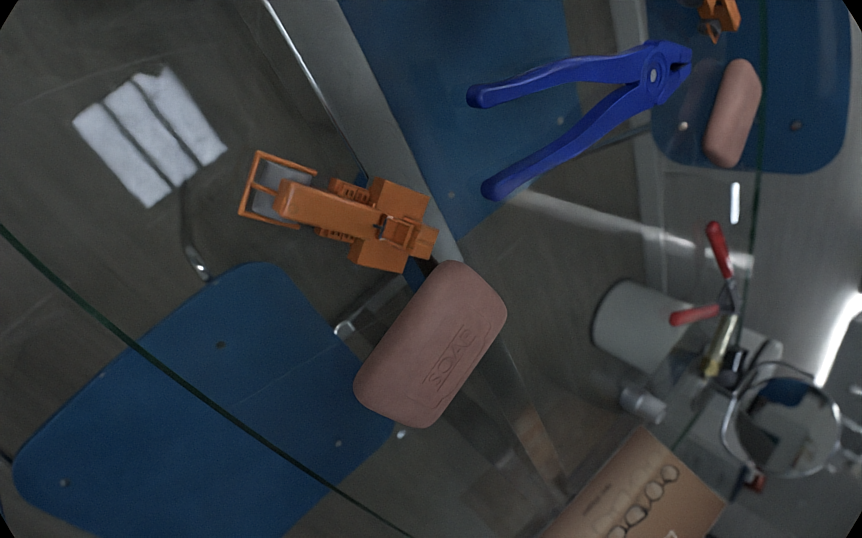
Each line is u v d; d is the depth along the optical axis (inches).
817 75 16.89
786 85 18.07
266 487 23.21
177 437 19.13
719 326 21.99
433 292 8.44
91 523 17.56
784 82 18.06
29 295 26.77
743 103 13.57
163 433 18.61
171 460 19.30
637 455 20.28
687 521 18.40
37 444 14.91
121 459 17.66
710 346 22.34
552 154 9.45
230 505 22.15
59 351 29.10
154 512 19.54
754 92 13.90
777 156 19.98
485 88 7.79
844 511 75.18
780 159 19.95
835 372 55.54
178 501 20.20
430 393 8.89
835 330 55.30
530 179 9.41
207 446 20.30
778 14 16.46
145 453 18.34
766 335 67.53
